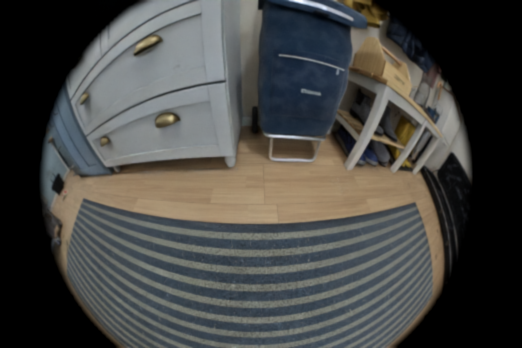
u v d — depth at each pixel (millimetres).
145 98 245
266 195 456
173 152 422
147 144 387
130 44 90
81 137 230
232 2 118
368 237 334
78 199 363
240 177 505
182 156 440
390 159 623
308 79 277
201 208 421
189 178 501
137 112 272
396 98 228
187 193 456
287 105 353
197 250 329
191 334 156
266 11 138
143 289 215
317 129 429
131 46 99
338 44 178
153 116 305
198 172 521
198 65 215
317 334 160
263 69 296
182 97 272
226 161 509
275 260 320
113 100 208
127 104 237
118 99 214
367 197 443
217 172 521
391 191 458
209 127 365
